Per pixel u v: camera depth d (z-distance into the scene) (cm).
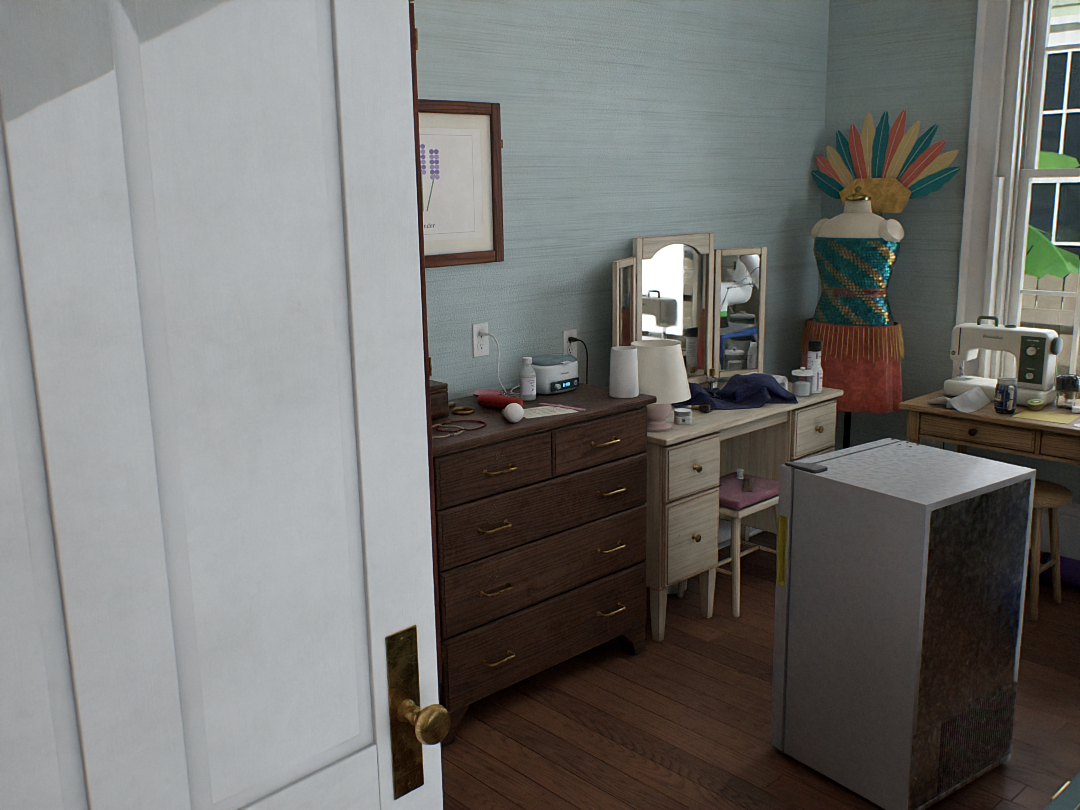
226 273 110.2
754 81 429.6
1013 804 266.0
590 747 297.1
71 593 102.6
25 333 96.8
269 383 115.9
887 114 435.8
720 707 318.2
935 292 444.0
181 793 114.8
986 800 268.0
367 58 119.4
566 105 358.3
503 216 345.8
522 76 342.7
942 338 445.0
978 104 416.2
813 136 465.4
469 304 341.2
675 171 403.3
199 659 114.2
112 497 104.3
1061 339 384.3
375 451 128.1
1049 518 383.6
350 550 127.8
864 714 263.5
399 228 126.1
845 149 449.9
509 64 338.1
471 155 331.1
